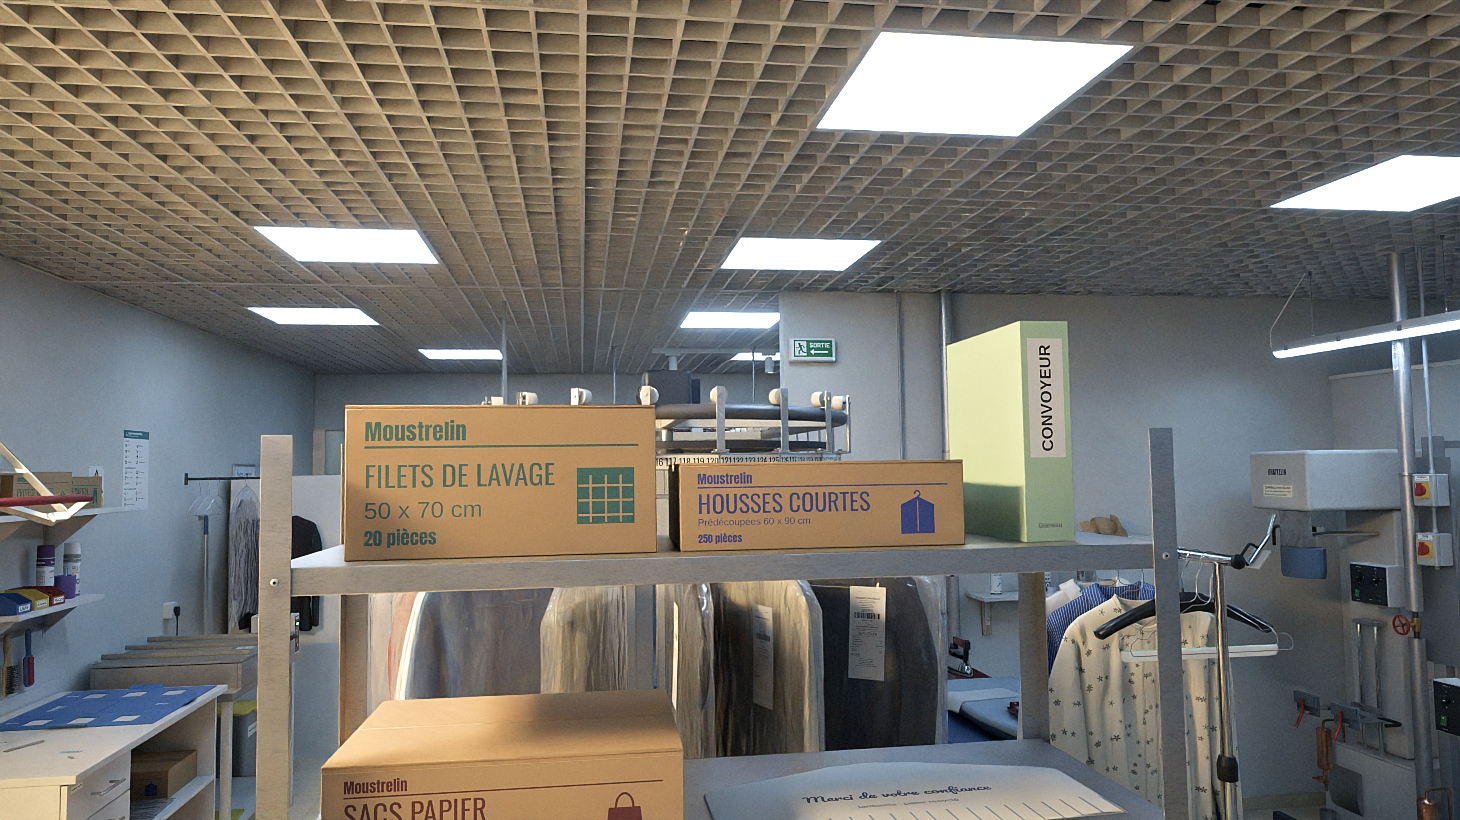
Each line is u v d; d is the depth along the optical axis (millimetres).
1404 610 4524
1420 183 3180
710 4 1939
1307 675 5250
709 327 6160
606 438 1299
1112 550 1331
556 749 1259
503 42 2074
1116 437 5165
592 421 1297
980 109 2463
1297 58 2185
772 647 1936
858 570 1275
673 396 2447
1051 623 2491
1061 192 3235
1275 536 4869
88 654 4616
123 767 3480
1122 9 1969
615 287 4791
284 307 5209
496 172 2947
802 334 4938
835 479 1340
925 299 5050
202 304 5137
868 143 2715
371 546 1240
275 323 5746
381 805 1205
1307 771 5216
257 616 5400
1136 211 3486
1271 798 5166
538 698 1545
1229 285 4972
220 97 2359
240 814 4764
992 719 3649
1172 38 2091
